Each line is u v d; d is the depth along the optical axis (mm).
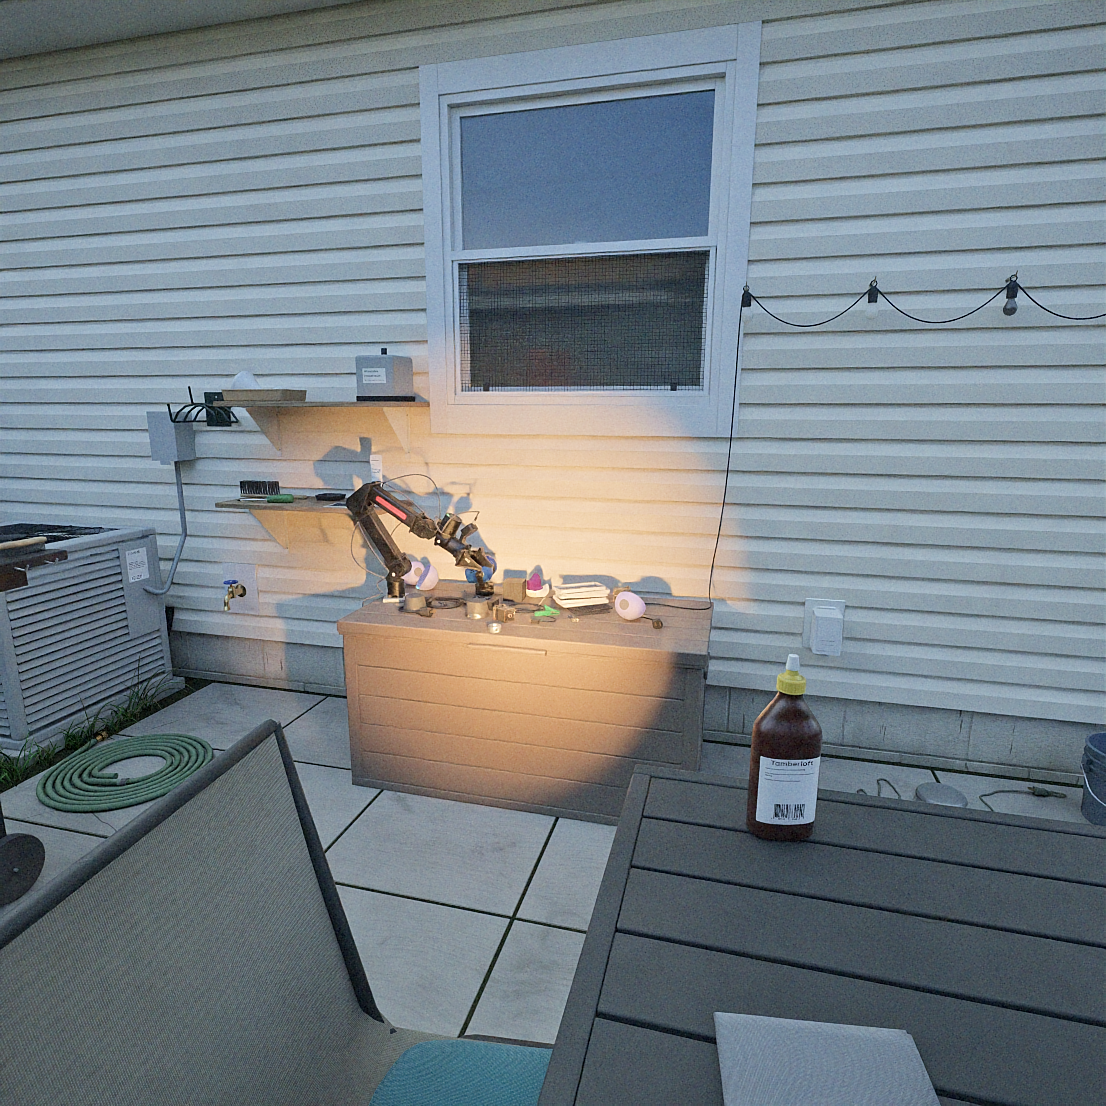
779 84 2140
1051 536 2201
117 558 2795
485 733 2159
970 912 737
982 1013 614
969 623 2321
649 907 743
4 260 3021
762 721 840
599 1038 588
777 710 831
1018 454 2181
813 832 875
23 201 2934
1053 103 1976
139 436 3036
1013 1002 626
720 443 2412
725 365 2343
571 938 1661
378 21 2409
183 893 693
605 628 2126
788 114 2154
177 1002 665
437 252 2518
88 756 2482
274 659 3117
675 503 2497
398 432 2626
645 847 844
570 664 2036
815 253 2209
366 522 2369
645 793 961
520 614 2271
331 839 2039
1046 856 829
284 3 2428
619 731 2040
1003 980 649
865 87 2084
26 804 2212
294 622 3028
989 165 2046
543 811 2159
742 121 2182
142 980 632
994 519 2240
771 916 730
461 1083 804
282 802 857
